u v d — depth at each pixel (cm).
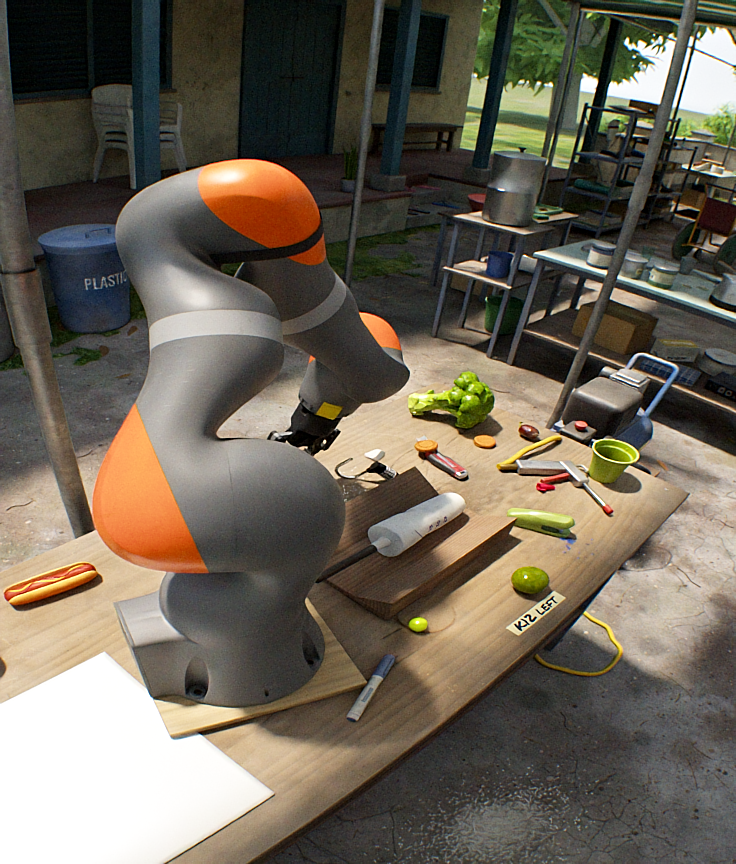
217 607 74.0
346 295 88.6
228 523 60.9
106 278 319.8
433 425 147.6
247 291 67.8
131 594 102.2
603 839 130.4
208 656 78.6
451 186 599.0
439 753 153.2
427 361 331.6
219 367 64.8
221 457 63.3
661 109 174.3
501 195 281.7
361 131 296.7
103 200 454.3
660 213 669.0
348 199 476.2
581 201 723.8
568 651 182.2
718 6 259.2
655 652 181.4
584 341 246.2
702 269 527.6
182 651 79.1
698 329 400.2
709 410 307.8
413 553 111.1
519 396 306.8
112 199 457.0
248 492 61.4
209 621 74.6
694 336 389.0
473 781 146.1
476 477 132.1
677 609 196.3
